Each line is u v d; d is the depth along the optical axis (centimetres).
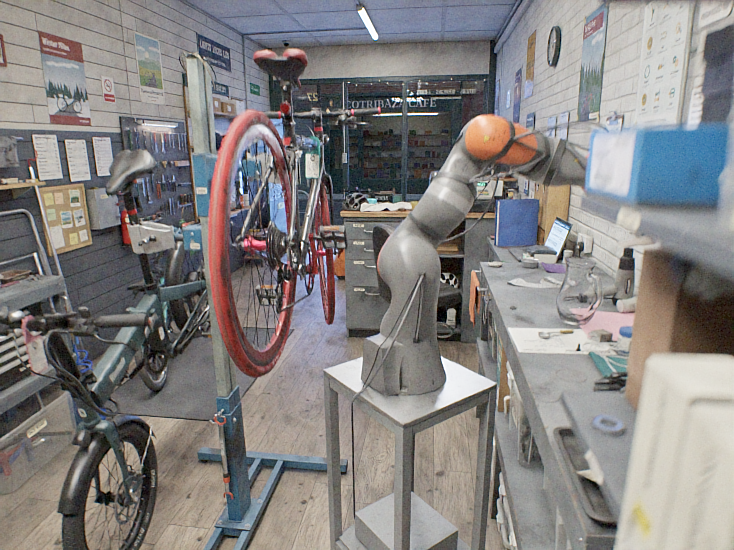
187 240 174.8
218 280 96.2
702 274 38.3
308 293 169.6
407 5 524.3
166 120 466.6
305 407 302.5
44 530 201.8
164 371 335.9
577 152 136.9
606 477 49.6
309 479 235.8
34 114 307.9
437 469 242.3
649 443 31.8
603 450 54.0
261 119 120.5
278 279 127.9
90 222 363.7
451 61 711.3
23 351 242.0
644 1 53.1
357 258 391.7
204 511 214.4
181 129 491.6
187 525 206.1
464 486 229.6
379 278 332.5
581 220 287.4
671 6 176.5
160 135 453.6
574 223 301.8
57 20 323.2
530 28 450.9
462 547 166.5
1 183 272.6
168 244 178.1
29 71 302.1
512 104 553.0
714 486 23.5
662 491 29.8
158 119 452.7
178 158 487.8
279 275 128.9
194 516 211.4
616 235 231.9
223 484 232.3
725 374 29.5
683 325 52.3
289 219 155.3
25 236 304.4
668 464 29.2
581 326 170.3
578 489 85.7
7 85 286.2
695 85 160.7
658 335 55.6
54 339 132.9
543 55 395.2
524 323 174.3
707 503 24.0
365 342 143.0
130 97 407.1
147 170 173.4
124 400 310.6
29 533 199.9
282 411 298.0
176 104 483.8
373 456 253.4
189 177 515.3
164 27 456.1
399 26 616.6
